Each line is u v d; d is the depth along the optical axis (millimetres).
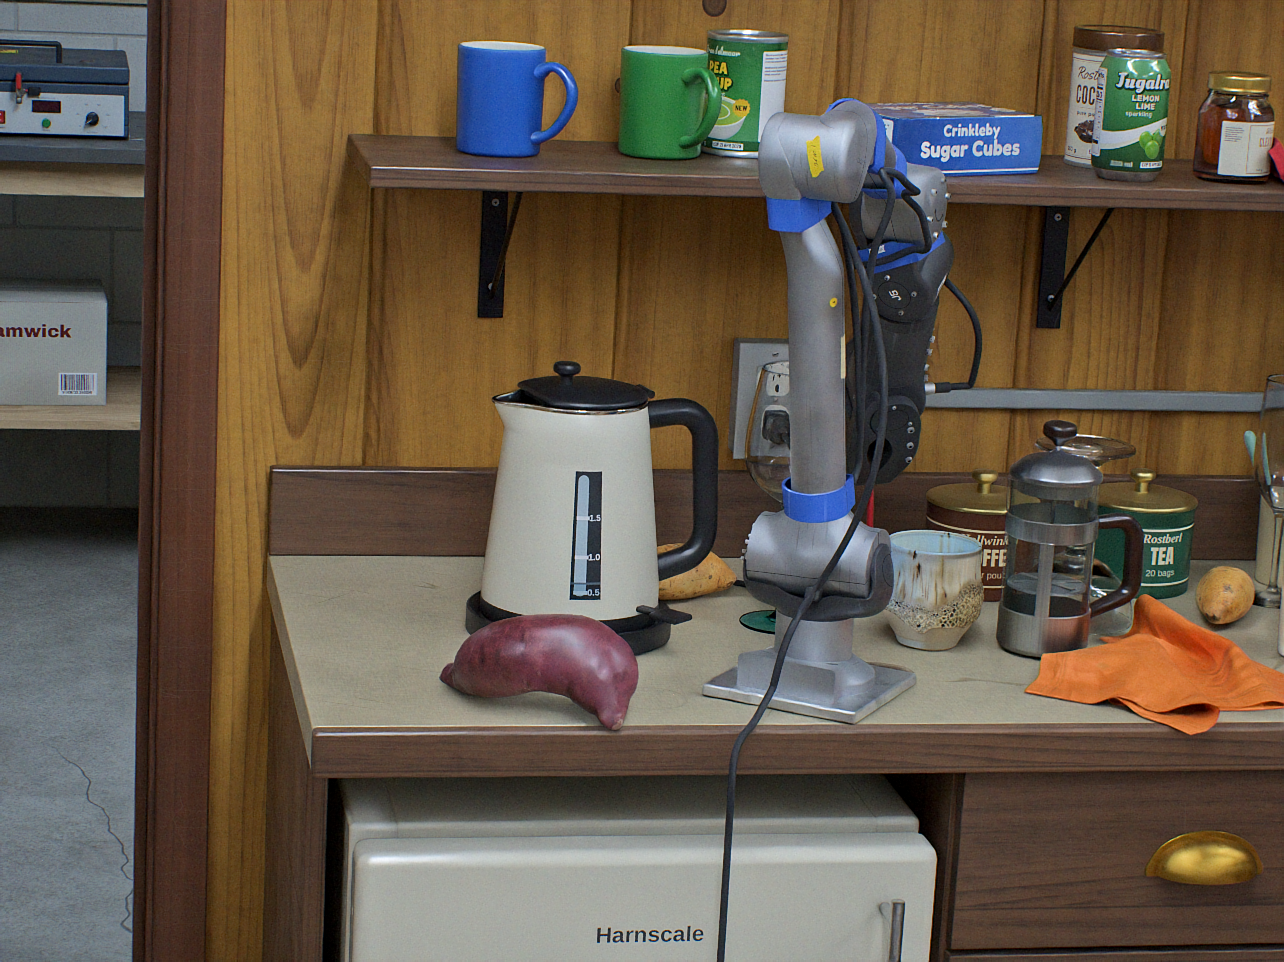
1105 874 2610
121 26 6504
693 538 2771
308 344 2926
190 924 3025
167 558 2938
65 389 6228
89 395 6242
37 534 6488
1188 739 2570
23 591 6063
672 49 2859
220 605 2970
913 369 2751
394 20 2872
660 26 2915
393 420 2960
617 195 2945
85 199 6575
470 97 2762
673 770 2495
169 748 2981
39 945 4327
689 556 2766
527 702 2541
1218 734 2574
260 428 2936
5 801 4890
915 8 2953
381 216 2910
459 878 2488
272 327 2916
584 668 2474
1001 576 2915
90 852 4691
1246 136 2847
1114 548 2954
